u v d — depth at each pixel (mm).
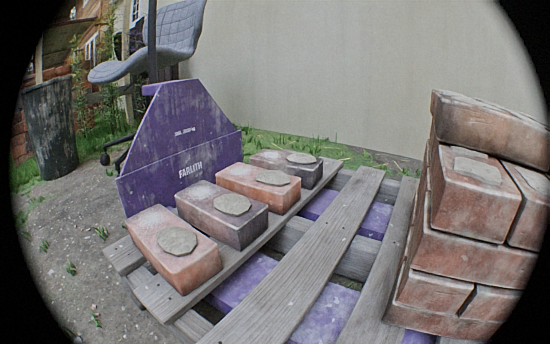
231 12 1680
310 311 397
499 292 176
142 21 1901
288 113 1738
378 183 746
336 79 1463
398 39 1159
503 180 180
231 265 436
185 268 346
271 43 1609
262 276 483
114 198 911
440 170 232
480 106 234
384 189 795
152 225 431
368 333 287
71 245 587
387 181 802
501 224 165
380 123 1407
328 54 1429
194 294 361
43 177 1004
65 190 934
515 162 229
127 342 344
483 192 173
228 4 1666
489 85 930
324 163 899
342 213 599
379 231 614
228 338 287
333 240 504
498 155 234
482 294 189
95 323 357
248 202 507
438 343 239
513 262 162
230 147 933
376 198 822
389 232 516
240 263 458
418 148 1319
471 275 201
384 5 1115
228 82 1937
